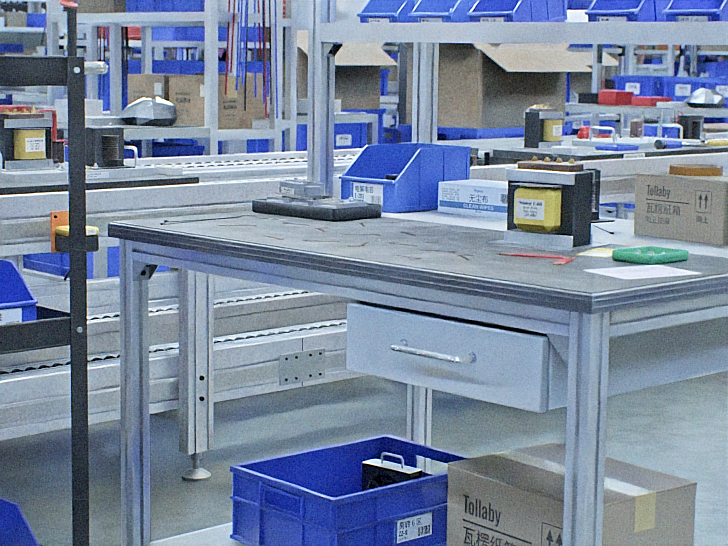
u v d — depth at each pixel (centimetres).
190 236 276.9
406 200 317.6
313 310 511.6
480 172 466.8
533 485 265.1
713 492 395.9
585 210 264.0
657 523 263.6
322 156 322.6
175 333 474.4
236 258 270.9
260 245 264.0
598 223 302.7
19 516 291.1
